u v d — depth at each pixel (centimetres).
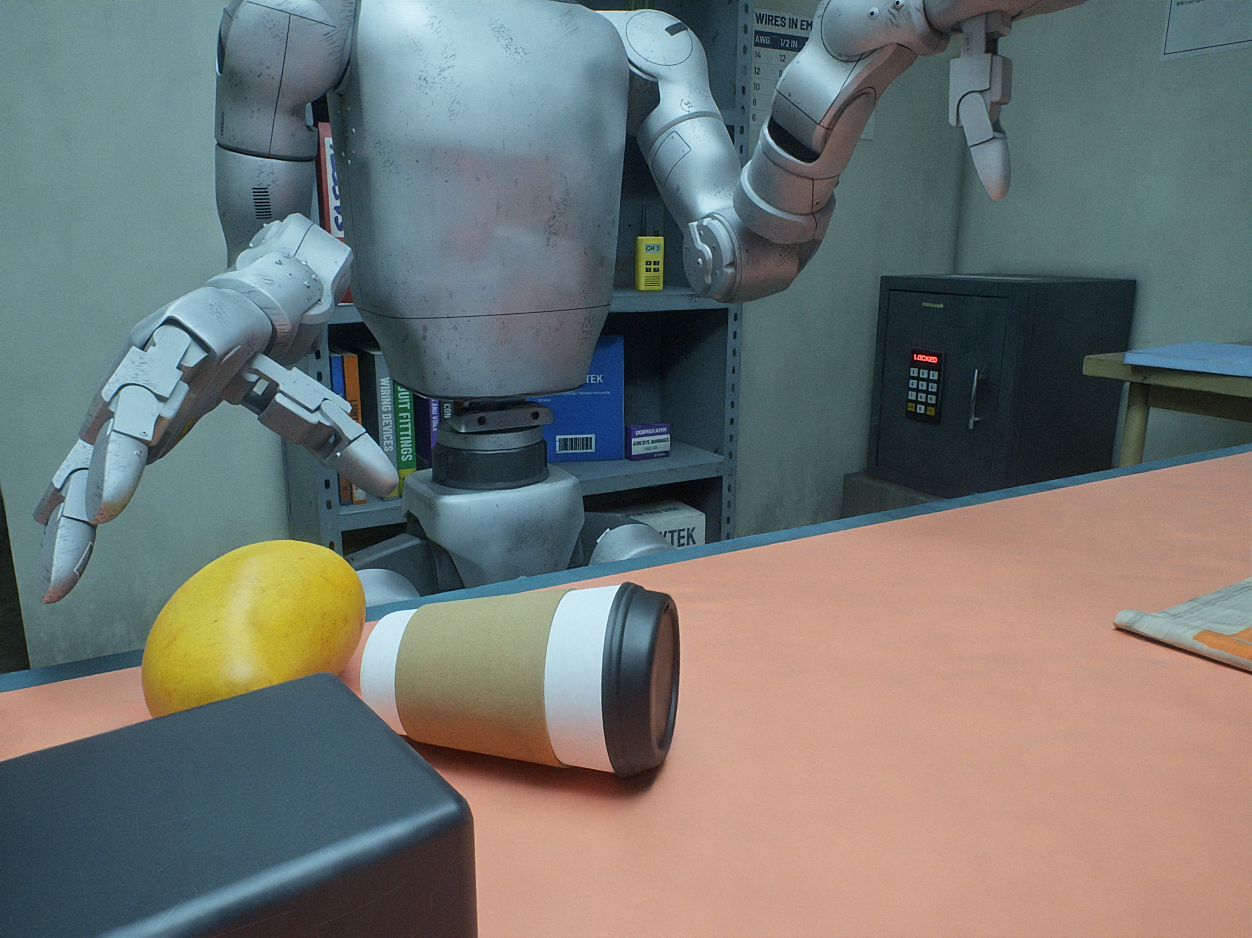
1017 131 253.5
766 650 42.7
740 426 248.9
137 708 37.1
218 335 42.2
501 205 65.1
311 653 34.2
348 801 21.2
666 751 32.5
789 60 232.1
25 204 160.6
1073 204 241.9
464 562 71.6
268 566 35.5
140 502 179.7
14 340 164.0
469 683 31.1
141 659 41.6
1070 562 54.5
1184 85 214.8
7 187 158.9
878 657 42.0
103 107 163.3
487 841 29.1
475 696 31.0
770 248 66.7
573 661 30.2
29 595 173.6
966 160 268.8
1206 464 78.4
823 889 27.1
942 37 53.6
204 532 186.7
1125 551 56.5
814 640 43.7
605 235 71.2
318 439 49.0
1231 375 154.6
